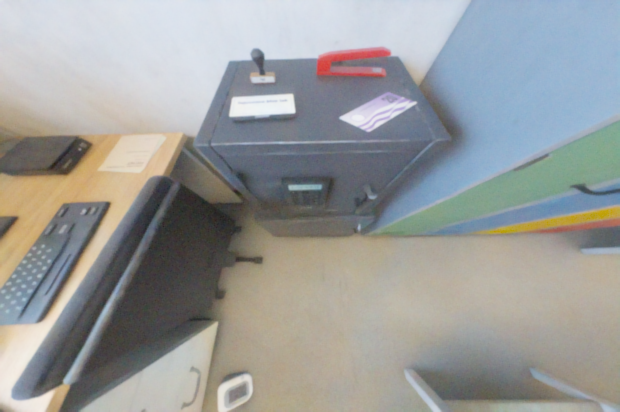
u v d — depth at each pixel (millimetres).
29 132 692
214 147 289
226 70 405
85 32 398
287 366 844
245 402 786
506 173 324
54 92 534
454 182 410
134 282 285
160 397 549
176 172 863
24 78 493
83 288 251
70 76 490
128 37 407
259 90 359
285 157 322
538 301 959
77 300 244
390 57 422
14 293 370
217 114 321
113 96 550
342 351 868
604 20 199
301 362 850
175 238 372
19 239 448
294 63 416
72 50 430
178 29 395
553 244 1113
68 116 621
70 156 559
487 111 330
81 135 650
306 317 942
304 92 352
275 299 987
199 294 494
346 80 372
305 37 412
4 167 513
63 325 230
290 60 424
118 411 430
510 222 757
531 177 341
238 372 837
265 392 801
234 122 308
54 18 374
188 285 436
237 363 853
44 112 603
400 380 812
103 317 249
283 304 974
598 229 1156
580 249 1083
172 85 518
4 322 347
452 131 411
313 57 453
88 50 431
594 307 940
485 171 338
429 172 492
